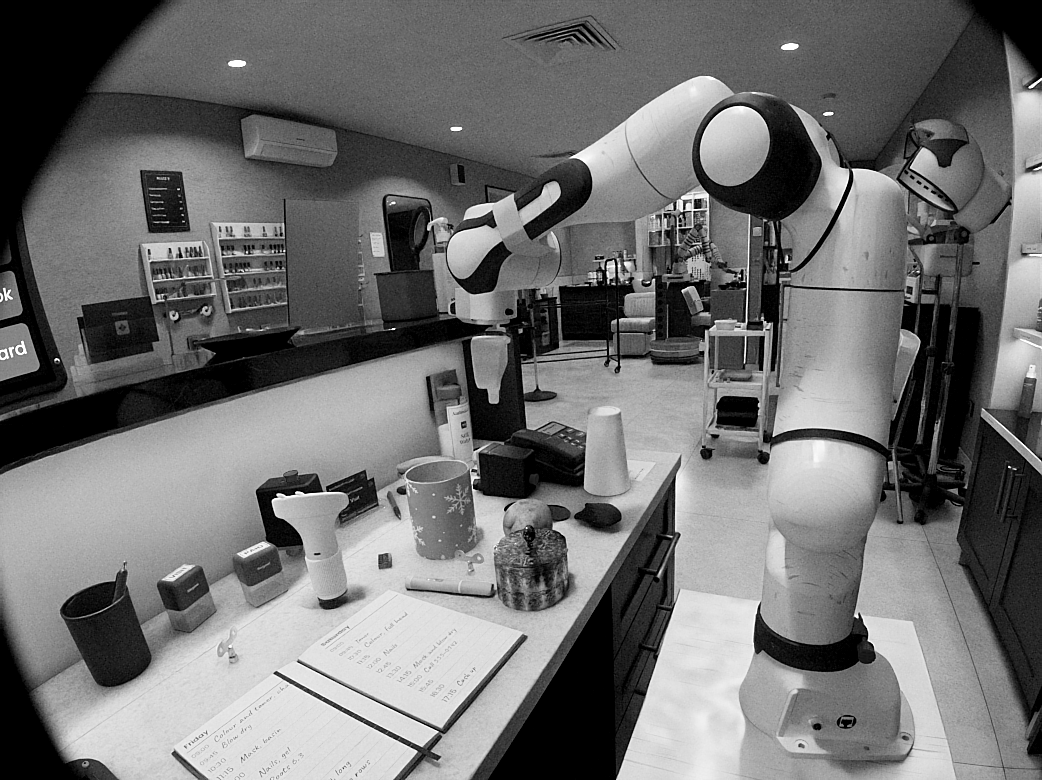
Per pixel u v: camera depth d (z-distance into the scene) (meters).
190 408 0.549
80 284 2.733
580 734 0.890
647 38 3.053
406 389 1.073
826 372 0.479
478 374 0.808
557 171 0.594
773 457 0.516
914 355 2.053
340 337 0.734
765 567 0.611
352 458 0.952
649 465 1.066
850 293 0.453
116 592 0.510
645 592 0.970
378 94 3.711
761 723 0.624
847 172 0.447
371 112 4.114
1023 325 1.601
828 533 0.455
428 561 0.752
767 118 0.415
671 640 0.801
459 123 4.699
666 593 1.164
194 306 3.444
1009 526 1.423
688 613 0.862
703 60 3.431
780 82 3.869
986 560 1.593
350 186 4.633
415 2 2.413
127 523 0.598
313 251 0.824
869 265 0.441
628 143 0.561
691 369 5.980
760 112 0.418
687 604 0.885
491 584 0.659
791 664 0.584
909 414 2.985
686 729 0.637
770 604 0.599
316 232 0.818
